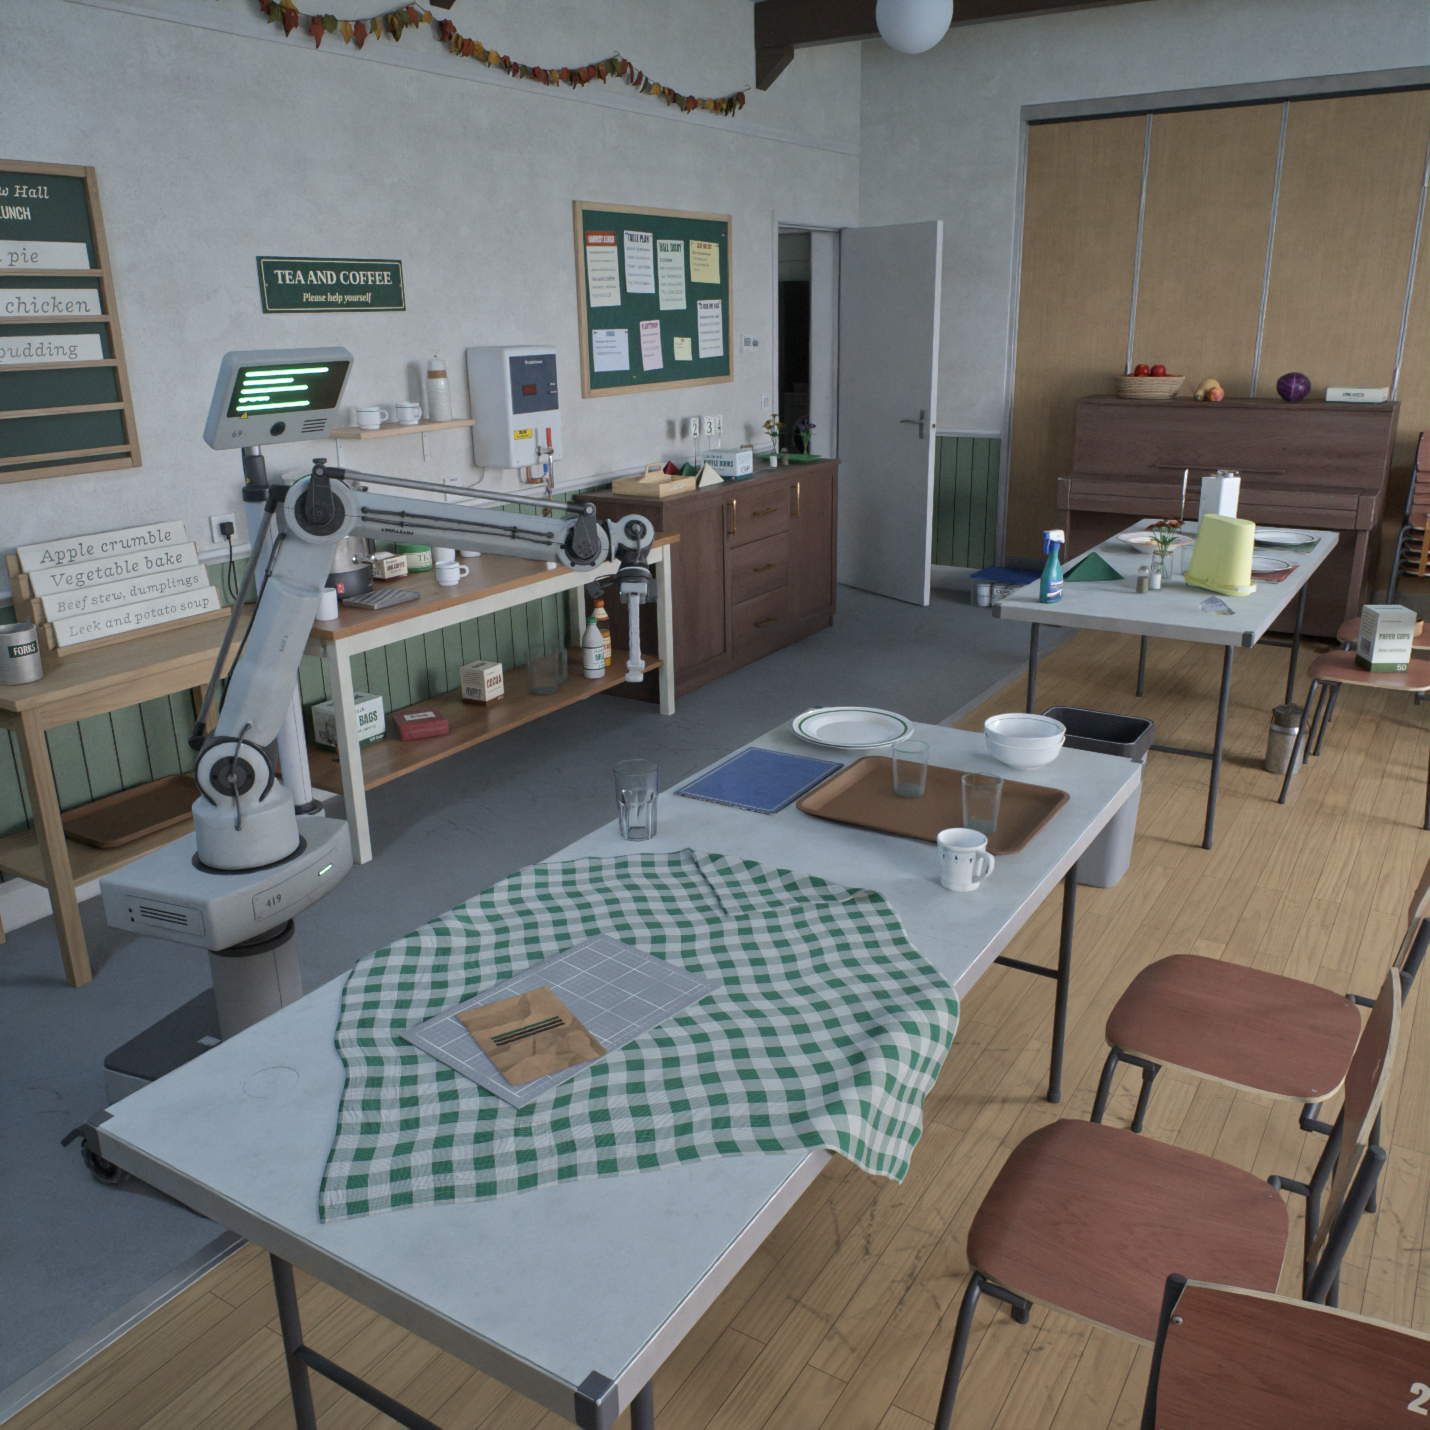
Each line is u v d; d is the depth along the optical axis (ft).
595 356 17.350
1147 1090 8.281
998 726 8.429
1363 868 12.235
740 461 18.489
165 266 11.811
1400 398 19.623
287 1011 5.509
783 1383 6.511
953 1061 9.243
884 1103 4.981
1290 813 13.563
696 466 19.982
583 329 17.004
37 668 10.095
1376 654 13.442
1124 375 21.166
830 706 17.431
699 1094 4.875
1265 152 19.685
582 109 16.422
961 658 19.662
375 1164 4.507
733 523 18.069
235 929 7.196
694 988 5.614
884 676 18.786
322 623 12.089
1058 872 6.872
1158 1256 5.330
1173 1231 5.471
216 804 7.338
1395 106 18.627
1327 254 19.616
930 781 7.986
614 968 5.795
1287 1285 7.098
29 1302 7.132
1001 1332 6.809
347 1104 4.848
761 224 20.548
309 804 8.295
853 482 24.025
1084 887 11.940
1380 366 19.649
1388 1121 8.489
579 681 16.043
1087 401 20.841
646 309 18.186
